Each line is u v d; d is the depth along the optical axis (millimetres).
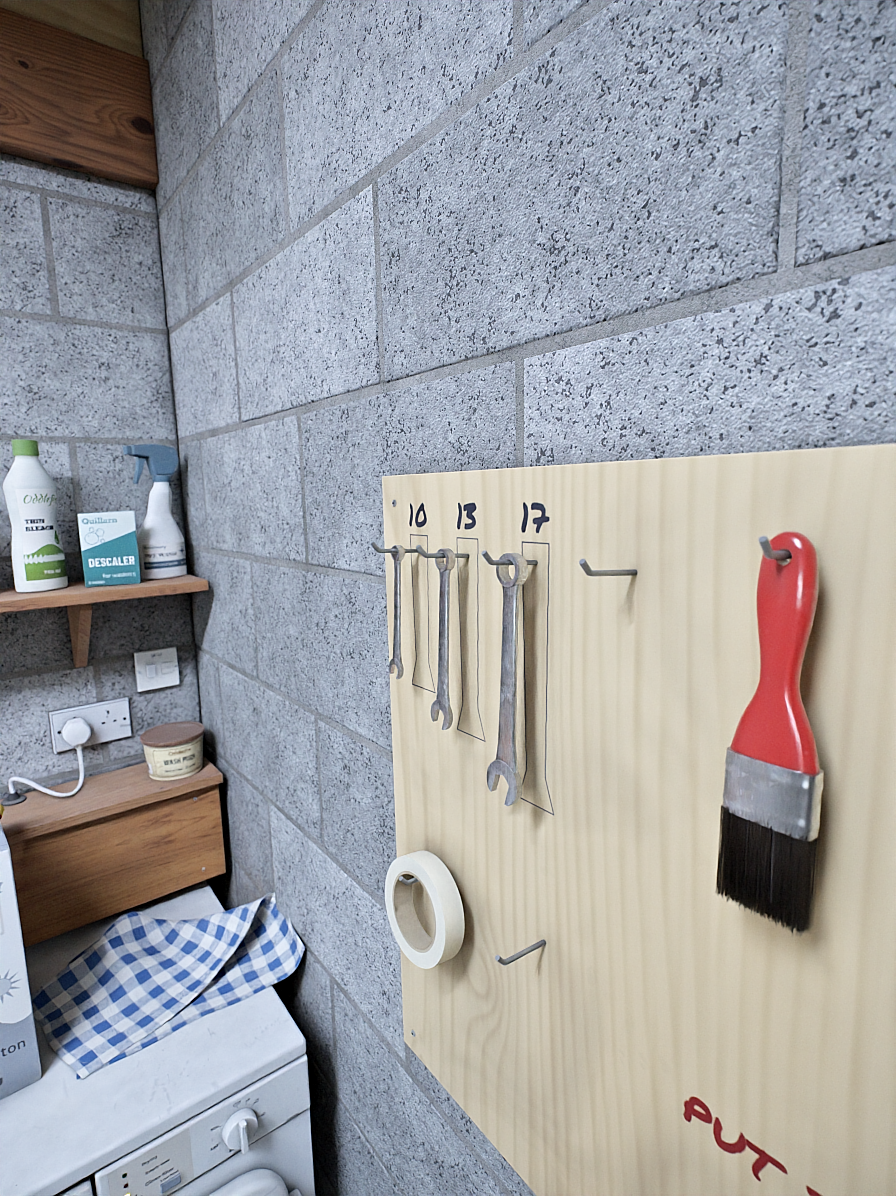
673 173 430
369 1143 1010
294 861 1120
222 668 1315
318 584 923
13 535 1137
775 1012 419
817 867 386
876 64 336
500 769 550
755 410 405
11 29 1111
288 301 896
